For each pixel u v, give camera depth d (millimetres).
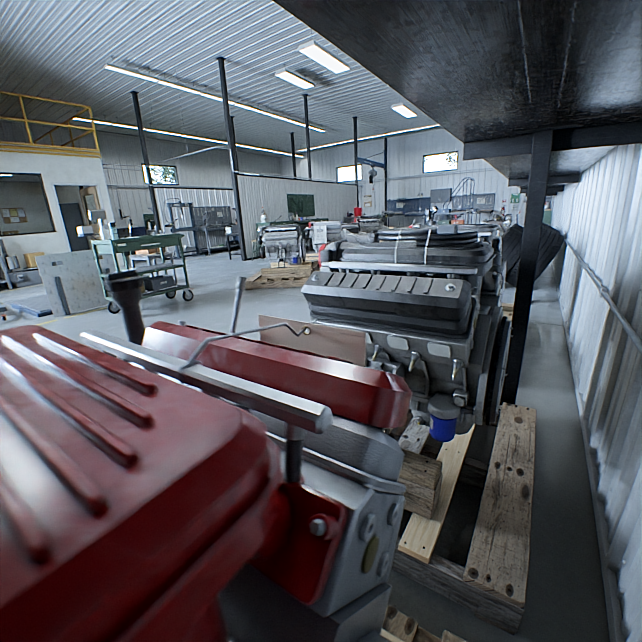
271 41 6372
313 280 931
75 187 8909
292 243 4743
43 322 3743
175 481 144
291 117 11571
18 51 5801
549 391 1769
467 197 14428
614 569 818
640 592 650
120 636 111
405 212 15655
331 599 231
